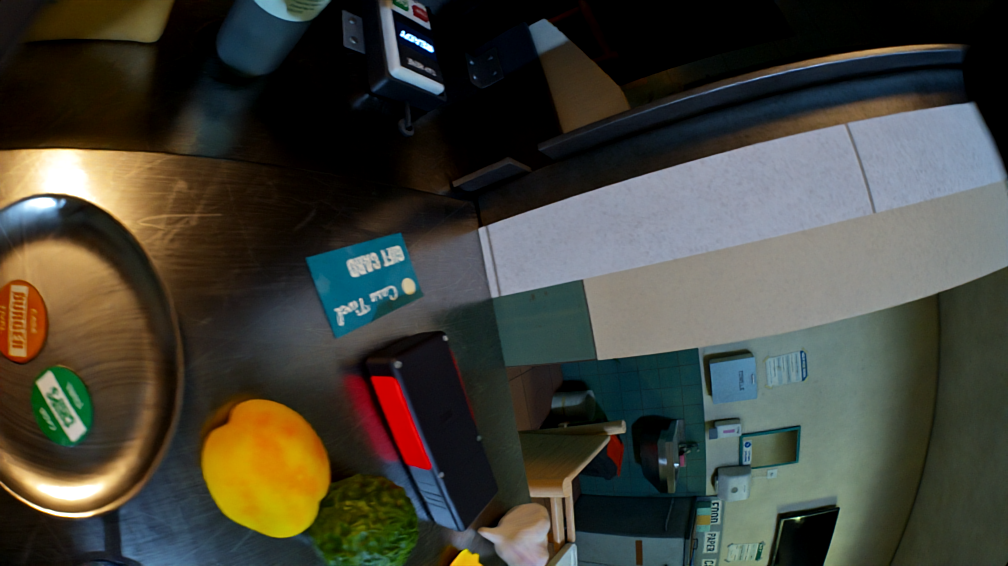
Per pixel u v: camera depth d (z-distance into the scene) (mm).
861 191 160
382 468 204
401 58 294
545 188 369
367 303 225
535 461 631
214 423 128
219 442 113
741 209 222
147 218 115
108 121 108
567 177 354
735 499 1712
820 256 187
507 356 350
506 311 348
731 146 258
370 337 223
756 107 238
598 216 290
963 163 82
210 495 114
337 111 268
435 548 218
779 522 1597
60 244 71
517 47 458
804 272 195
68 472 53
